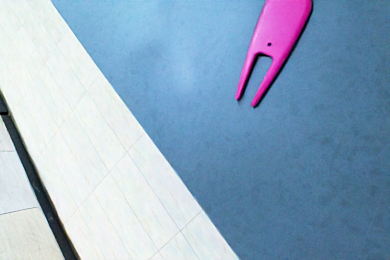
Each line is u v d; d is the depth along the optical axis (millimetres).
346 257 128
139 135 1312
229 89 165
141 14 204
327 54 142
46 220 1409
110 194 1354
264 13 157
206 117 170
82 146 1481
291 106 148
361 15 136
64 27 1678
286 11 151
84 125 1492
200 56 177
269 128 152
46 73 1709
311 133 142
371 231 124
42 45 1767
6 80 1925
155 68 193
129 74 203
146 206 1248
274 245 144
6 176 1408
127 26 210
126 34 209
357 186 129
